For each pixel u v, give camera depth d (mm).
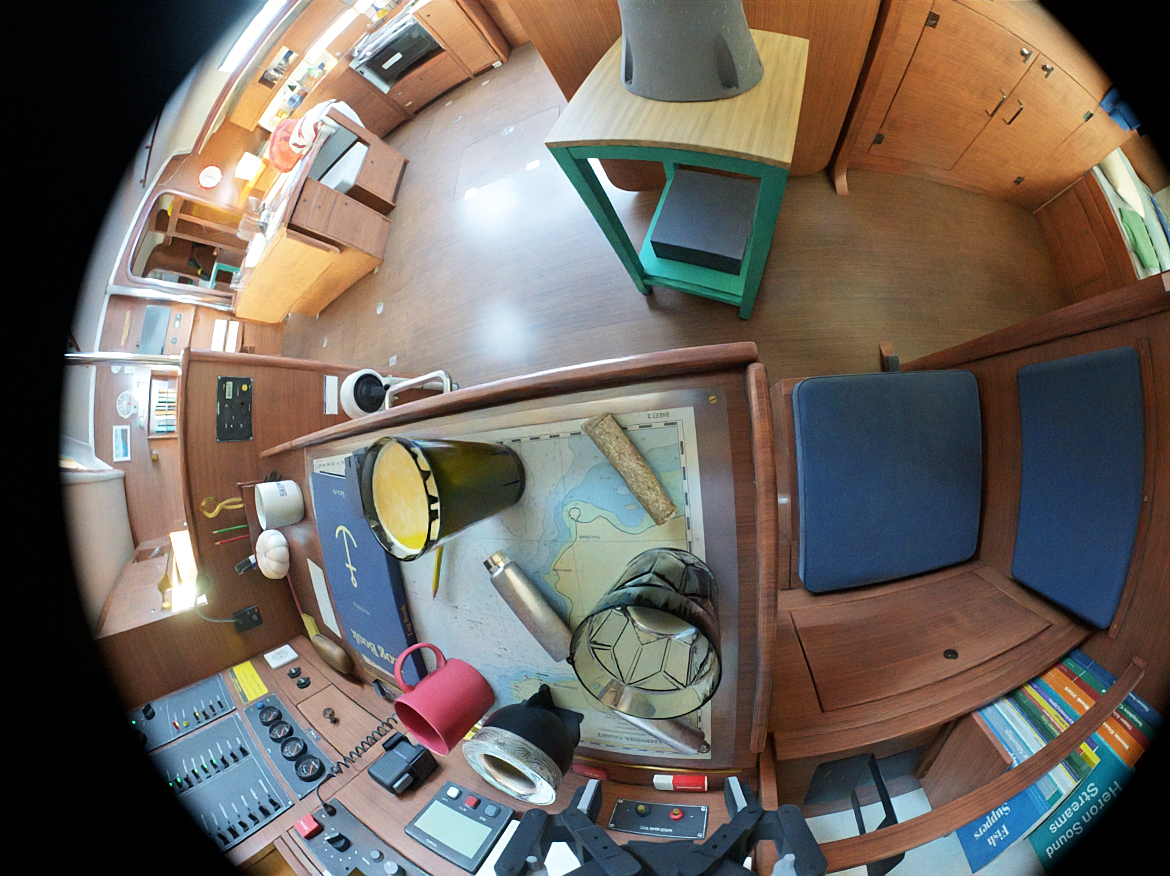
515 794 180
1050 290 652
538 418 266
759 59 262
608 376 226
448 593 301
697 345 1038
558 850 147
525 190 1144
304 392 592
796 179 922
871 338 916
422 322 1277
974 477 463
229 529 323
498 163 1172
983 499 477
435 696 233
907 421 492
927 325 861
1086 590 144
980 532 480
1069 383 205
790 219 944
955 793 122
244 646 275
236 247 1170
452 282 1233
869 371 925
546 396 264
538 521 271
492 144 1180
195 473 249
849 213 892
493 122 1179
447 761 270
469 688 269
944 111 402
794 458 605
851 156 794
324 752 185
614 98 341
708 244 772
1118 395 110
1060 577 207
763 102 298
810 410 539
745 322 1003
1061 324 211
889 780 221
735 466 237
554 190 1116
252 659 276
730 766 247
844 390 523
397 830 124
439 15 539
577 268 1108
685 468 244
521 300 1160
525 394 251
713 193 759
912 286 863
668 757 260
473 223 1204
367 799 148
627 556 256
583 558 264
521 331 1164
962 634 300
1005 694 172
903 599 457
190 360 223
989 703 177
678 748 222
